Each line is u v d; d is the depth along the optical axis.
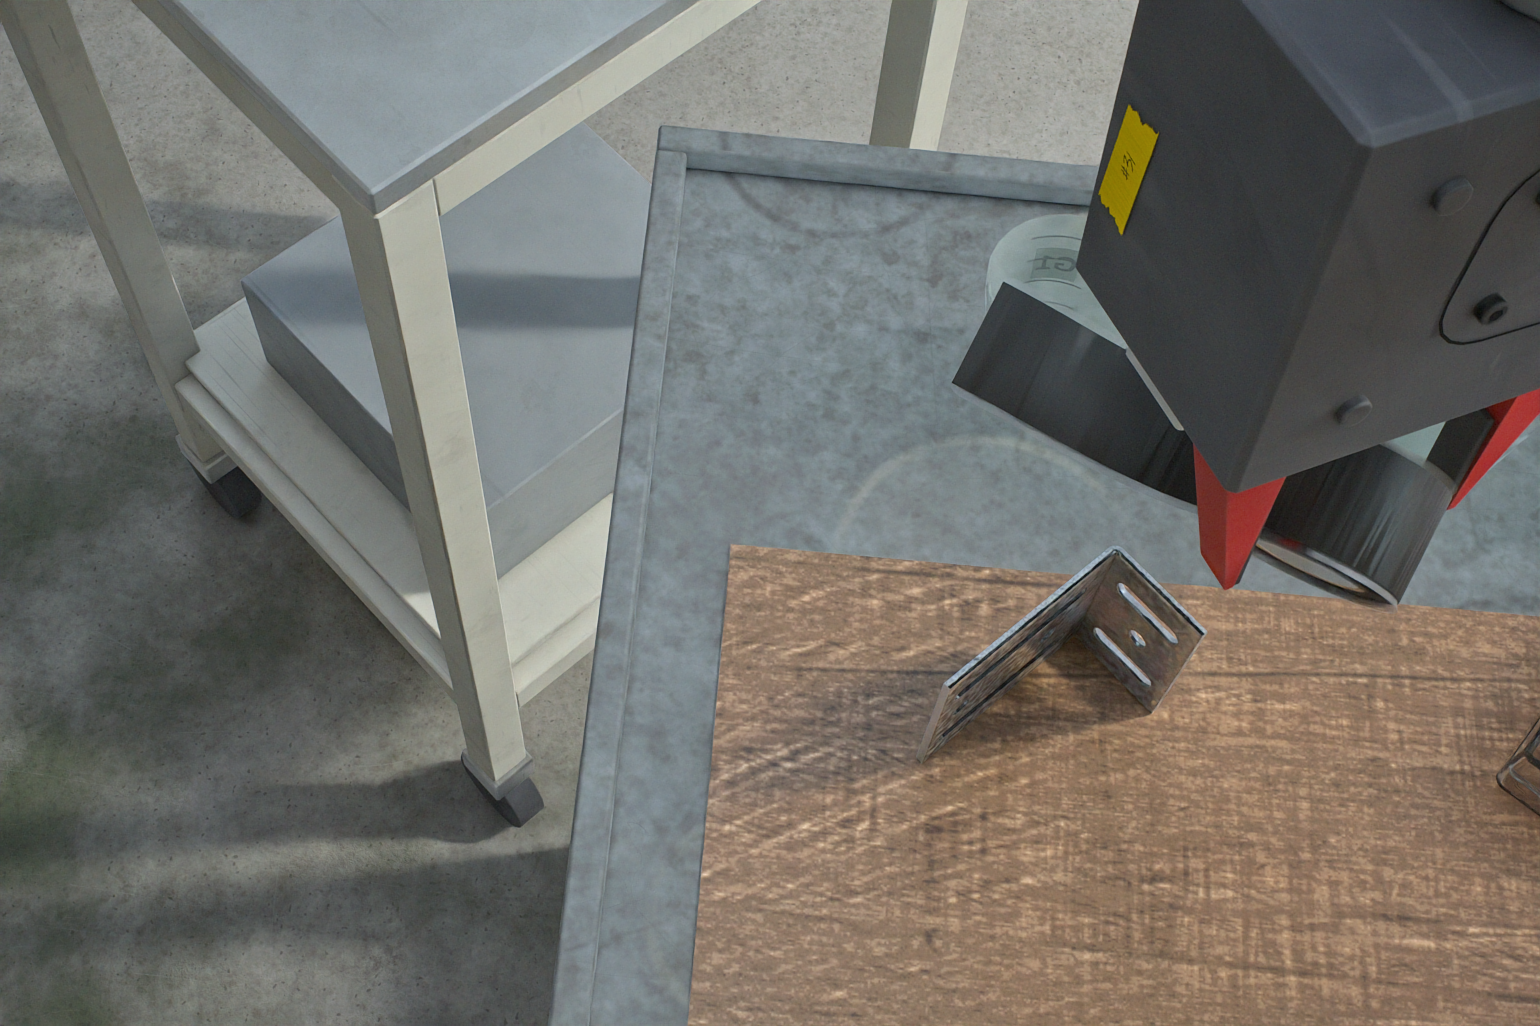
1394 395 0.316
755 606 0.648
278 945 1.386
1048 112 1.788
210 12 0.791
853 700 0.635
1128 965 0.600
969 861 0.612
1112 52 1.827
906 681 0.639
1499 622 0.664
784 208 0.726
